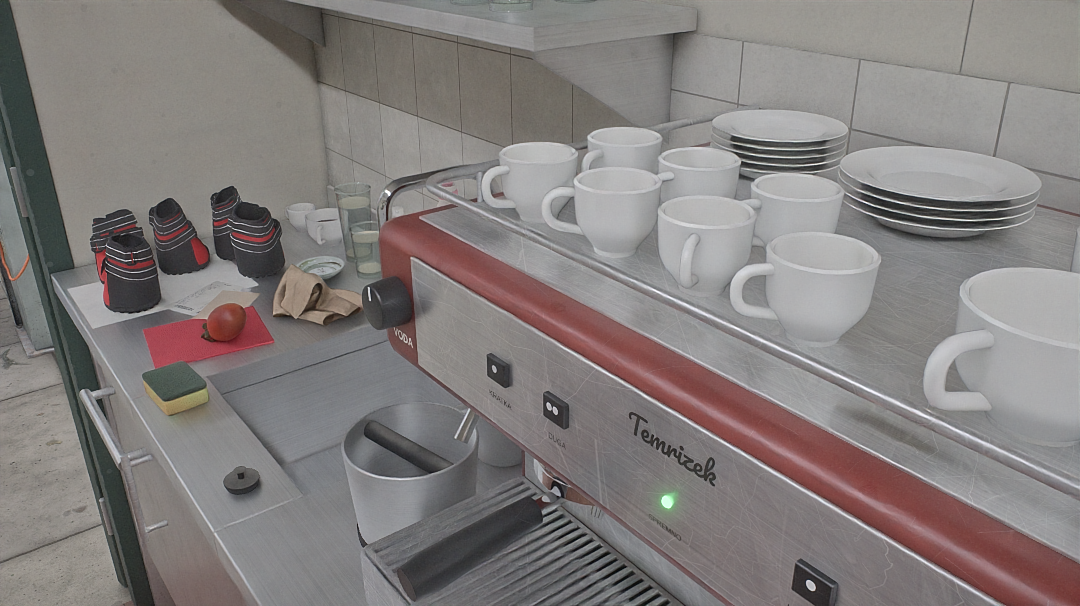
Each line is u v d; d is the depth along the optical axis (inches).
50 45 62.99
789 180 24.49
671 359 19.31
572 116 49.30
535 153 27.89
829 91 35.60
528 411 22.98
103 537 92.89
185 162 71.58
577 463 21.71
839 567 15.59
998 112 30.39
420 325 26.87
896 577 14.62
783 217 22.74
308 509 41.50
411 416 41.03
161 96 68.77
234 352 55.86
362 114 70.73
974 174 27.26
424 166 64.66
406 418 41.01
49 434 110.89
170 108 69.48
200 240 68.51
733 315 21.09
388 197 47.91
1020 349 14.85
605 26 36.99
